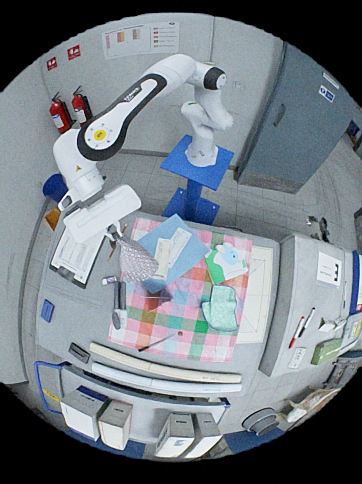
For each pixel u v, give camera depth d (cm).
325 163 220.7
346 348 44.7
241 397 118.9
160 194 186.7
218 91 52.5
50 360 125.8
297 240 65.5
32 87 68.8
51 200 185.6
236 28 31.1
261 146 132.3
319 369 117.2
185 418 48.3
